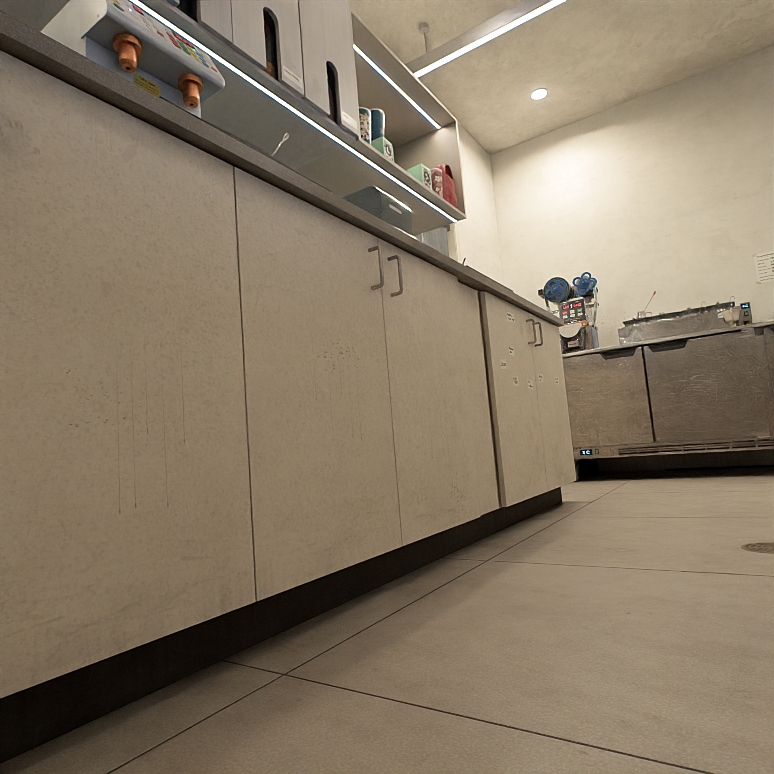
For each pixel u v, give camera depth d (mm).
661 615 958
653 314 4132
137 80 1105
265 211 1021
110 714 745
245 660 904
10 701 654
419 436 1399
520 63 3768
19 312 644
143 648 799
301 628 1046
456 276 1738
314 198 1126
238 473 889
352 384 1183
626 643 846
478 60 3704
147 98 803
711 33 3626
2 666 585
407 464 1333
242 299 944
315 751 612
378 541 1191
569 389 3614
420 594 1215
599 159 4408
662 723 612
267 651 937
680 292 4035
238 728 678
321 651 917
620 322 4263
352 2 3140
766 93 3789
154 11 1500
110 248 750
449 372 1593
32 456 636
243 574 871
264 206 1021
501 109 4279
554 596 1120
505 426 1915
